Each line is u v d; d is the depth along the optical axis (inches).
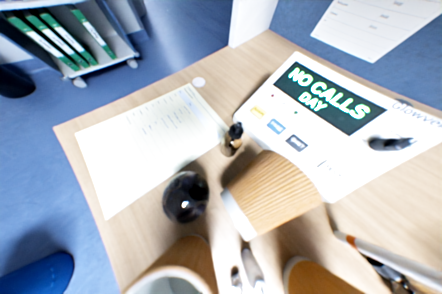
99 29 51.06
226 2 82.61
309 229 7.84
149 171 8.85
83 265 29.12
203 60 14.26
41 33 39.93
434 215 8.54
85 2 45.66
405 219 8.35
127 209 7.96
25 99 46.34
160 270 3.66
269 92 9.29
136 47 61.28
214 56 14.62
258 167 6.29
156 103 11.39
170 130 10.27
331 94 8.04
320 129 8.06
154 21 70.85
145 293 5.18
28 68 49.86
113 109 11.04
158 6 77.13
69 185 35.44
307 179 5.17
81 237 30.98
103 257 29.58
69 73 44.45
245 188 5.85
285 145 8.60
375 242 7.78
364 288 7.00
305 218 8.06
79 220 32.28
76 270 28.85
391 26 11.04
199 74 13.31
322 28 13.58
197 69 13.62
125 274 6.82
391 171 9.55
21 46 36.16
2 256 29.98
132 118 10.63
